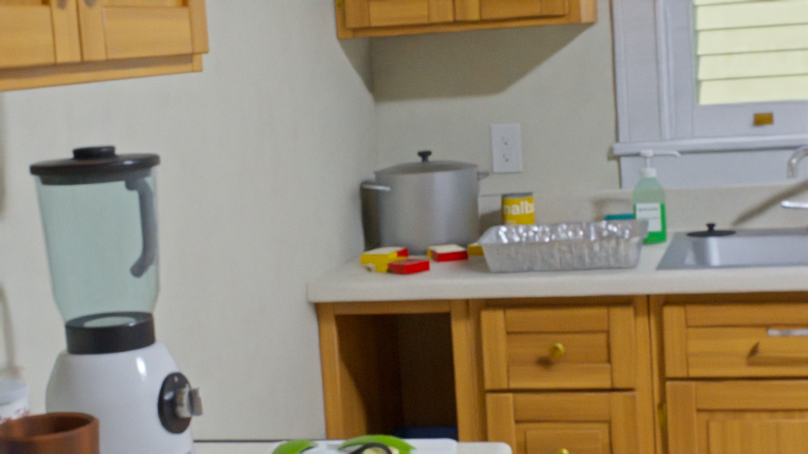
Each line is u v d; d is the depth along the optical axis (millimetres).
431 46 3714
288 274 3089
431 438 3682
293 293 3115
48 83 1496
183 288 2565
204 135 2679
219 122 2751
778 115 3592
